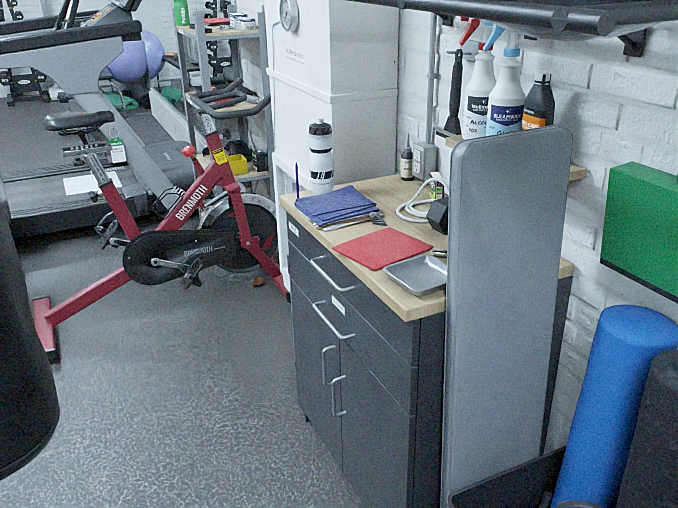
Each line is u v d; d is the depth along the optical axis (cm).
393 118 207.7
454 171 120.0
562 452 153.9
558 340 155.6
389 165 214.4
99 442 224.6
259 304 309.2
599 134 133.0
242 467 212.3
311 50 201.2
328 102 195.6
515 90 141.9
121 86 788.3
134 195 383.1
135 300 315.2
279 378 255.7
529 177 125.9
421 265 146.5
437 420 147.9
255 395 246.3
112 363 267.4
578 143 138.7
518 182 125.1
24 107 713.6
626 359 119.0
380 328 147.9
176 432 228.4
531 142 123.0
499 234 127.8
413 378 138.9
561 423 164.4
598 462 130.9
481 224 124.9
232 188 290.2
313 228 169.5
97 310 307.2
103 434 228.3
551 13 69.2
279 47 226.8
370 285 143.1
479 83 151.2
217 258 302.2
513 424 151.2
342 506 196.7
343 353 174.2
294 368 261.6
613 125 128.9
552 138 125.0
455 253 125.9
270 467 212.1
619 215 123.9
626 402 122.7
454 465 147.4
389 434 156.3
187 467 212.9
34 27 403.1
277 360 266.9
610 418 125.7
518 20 74.1
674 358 112.1
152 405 242.2
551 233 134.2
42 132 613.2
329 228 166.5
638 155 125.0
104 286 287.9
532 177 126.2
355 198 178.8
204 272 341.0
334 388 176.5
